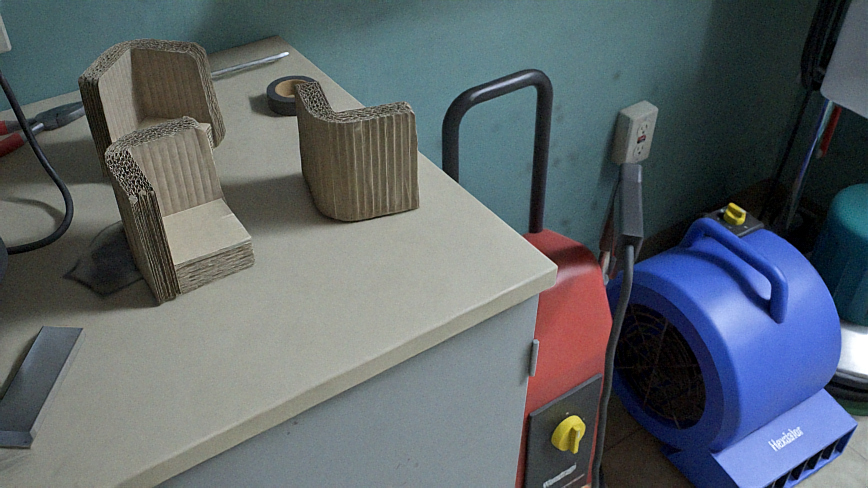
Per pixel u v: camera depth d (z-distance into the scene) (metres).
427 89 1.336
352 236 0.800
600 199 1.799
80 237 0.793
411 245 0.792
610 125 1.674
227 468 0.671
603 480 1.573
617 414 1.729
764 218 2.238
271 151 0.908
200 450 0.622
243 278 0.753
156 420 0.631
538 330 1.250
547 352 1.264
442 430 0.835
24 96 0.973
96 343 0.690
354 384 0.689
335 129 0.747
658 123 1.771
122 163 0.693
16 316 0.712
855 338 1.698
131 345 0.689
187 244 0.736
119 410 0.638
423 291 0.744
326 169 0.781
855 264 1.652
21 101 0.974
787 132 2.119
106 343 0.690
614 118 1.669
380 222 0.817
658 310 1.488
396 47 1.254
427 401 0.790
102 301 0.728
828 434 1.551
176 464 0.615
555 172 1.652
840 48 1.544
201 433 0.623
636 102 1.683
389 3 1.203
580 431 1.356
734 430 1.446
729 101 1.890
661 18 1.584
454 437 0.857
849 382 1.672
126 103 0.851
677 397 1.633
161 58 0.847
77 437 0.618
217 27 1.067
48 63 0.969
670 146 1.848
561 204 1.724
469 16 1.304
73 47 0.976
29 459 0.603
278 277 0.755
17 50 0.941
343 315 0.719
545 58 1.457
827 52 1.617
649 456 1.651
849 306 1.699
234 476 0.682
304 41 1.154
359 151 0.765
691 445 1.538
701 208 2.087
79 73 0.996
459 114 1.129
